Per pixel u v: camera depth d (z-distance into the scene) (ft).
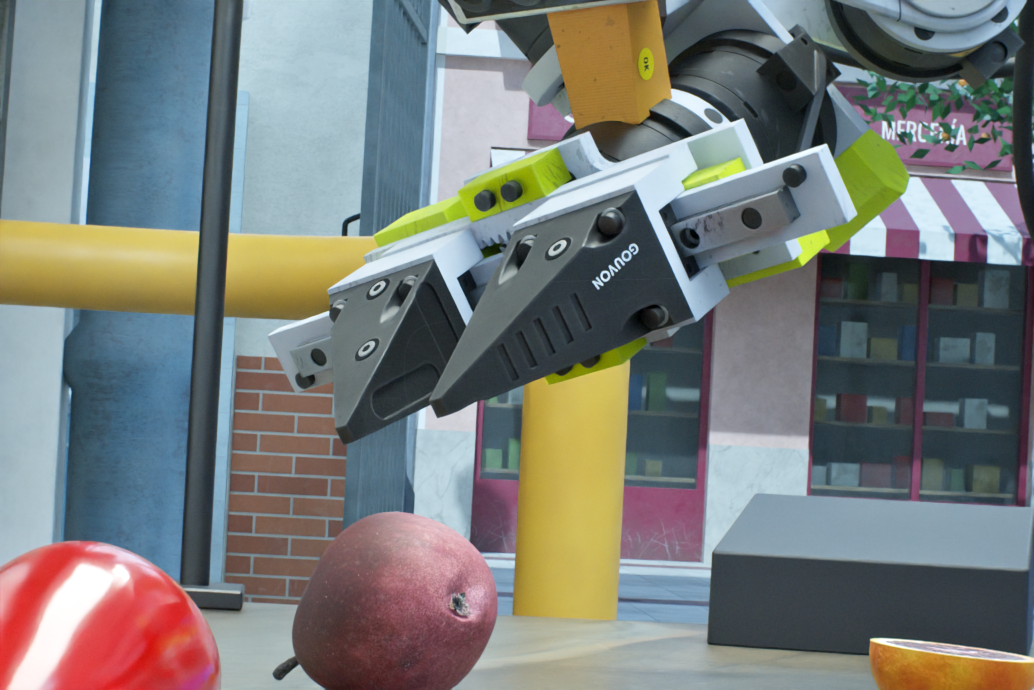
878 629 4.110
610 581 5.589
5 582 1.471
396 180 23.615
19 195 10.522
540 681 3.409
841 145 2.411
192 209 10.603
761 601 4.159
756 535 4.303
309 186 25.705
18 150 10.529
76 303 6.944
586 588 5.542
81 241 6.901
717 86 2.291
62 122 10.548
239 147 25.337
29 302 6.922
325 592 2.928
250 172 25.663
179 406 10.527
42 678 1.377
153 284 6.937
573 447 5.542
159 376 10.395
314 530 25.517
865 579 4.107
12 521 10.468
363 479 22.396
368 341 2.032
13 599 1.444
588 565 5.544
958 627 4.073
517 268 1.984
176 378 10.449
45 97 10.546
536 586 5.558
